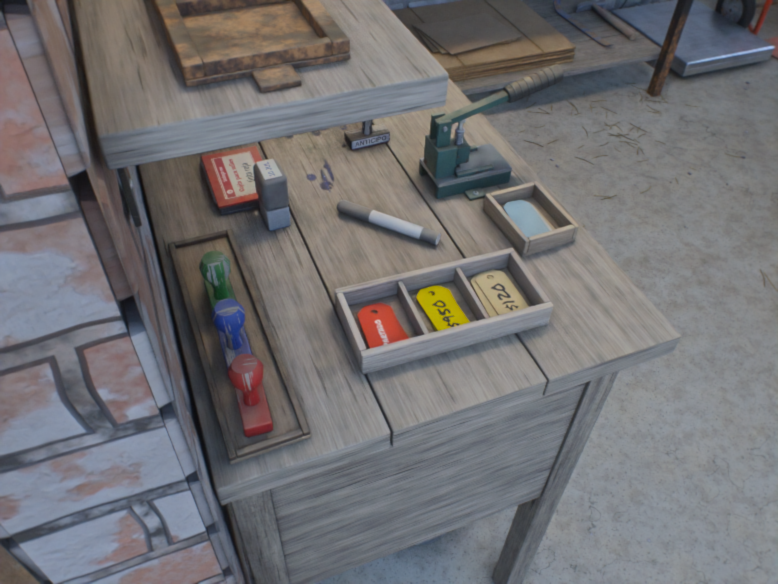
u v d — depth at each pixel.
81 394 0.404
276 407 0.627
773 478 1.463
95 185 0.325
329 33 0.395
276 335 0.694
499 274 0.750
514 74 2.352
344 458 0.618
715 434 1.537
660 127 2.435
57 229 0.321
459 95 1.039
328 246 0.791
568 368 0.675
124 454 0.459
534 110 2.492
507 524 1.374
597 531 1.369
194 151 0.365
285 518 0.732
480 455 0.809
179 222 0.813
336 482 0.719
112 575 0.567
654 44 2.542
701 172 2.248
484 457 0.818
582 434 0.871
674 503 1.416
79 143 0.298
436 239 0.785
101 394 0.410
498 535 1.357
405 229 0.796
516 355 0.685
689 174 2.237
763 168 2.274
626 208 2.103
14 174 0.294
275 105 0.364
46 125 0.286
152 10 0.440
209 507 0.557
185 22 0.420
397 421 0.626
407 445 0.722
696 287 1.867
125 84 0.374
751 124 2.466
